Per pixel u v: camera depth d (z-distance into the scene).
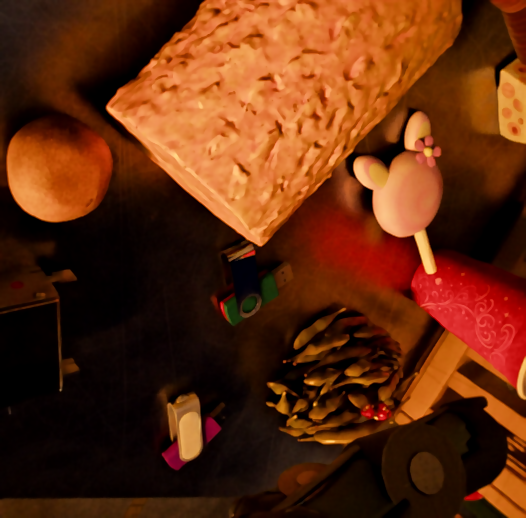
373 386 0.431
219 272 0.329
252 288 0.336
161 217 0.290
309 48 0.205
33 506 1.491
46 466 0.317
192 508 1.899
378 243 0.405
